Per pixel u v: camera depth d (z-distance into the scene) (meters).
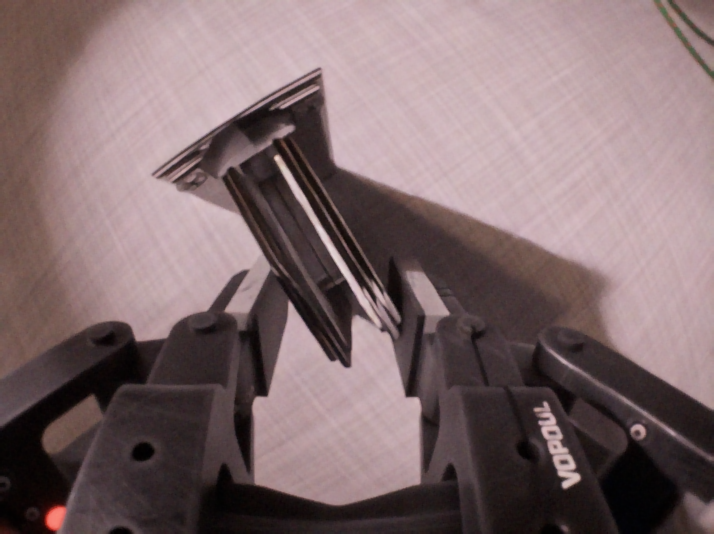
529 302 0.167
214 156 0.079
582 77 0.170
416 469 0.163
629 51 0.173
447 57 0.167
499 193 0.167
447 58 0.166
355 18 0.165
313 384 0.161
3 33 0.151
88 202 0.157
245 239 0.161
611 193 0.170
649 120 0.173
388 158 0.164
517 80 0.168
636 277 0.170
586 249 0.169
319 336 0.075
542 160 0.168
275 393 0.161
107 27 0.158
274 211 0.086
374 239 0.164
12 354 0.152
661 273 0.171
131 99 0.159
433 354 0.057
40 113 0.155
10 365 0.152
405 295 0.073
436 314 0.062
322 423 0.161
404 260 0.090
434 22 0.167
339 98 0.164
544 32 0.170
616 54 0.173
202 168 0.077
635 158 0.171
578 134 0.169
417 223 0.165
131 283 0.158
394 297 0.088
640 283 0.170
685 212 0.173
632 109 0.172
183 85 0.160
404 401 0.163
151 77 0.159
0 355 0.151
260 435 0.160
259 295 0.066
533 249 0.167
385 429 0.163
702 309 0.174
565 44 0.170
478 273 0.166
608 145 0.170
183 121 0.160
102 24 0.157
